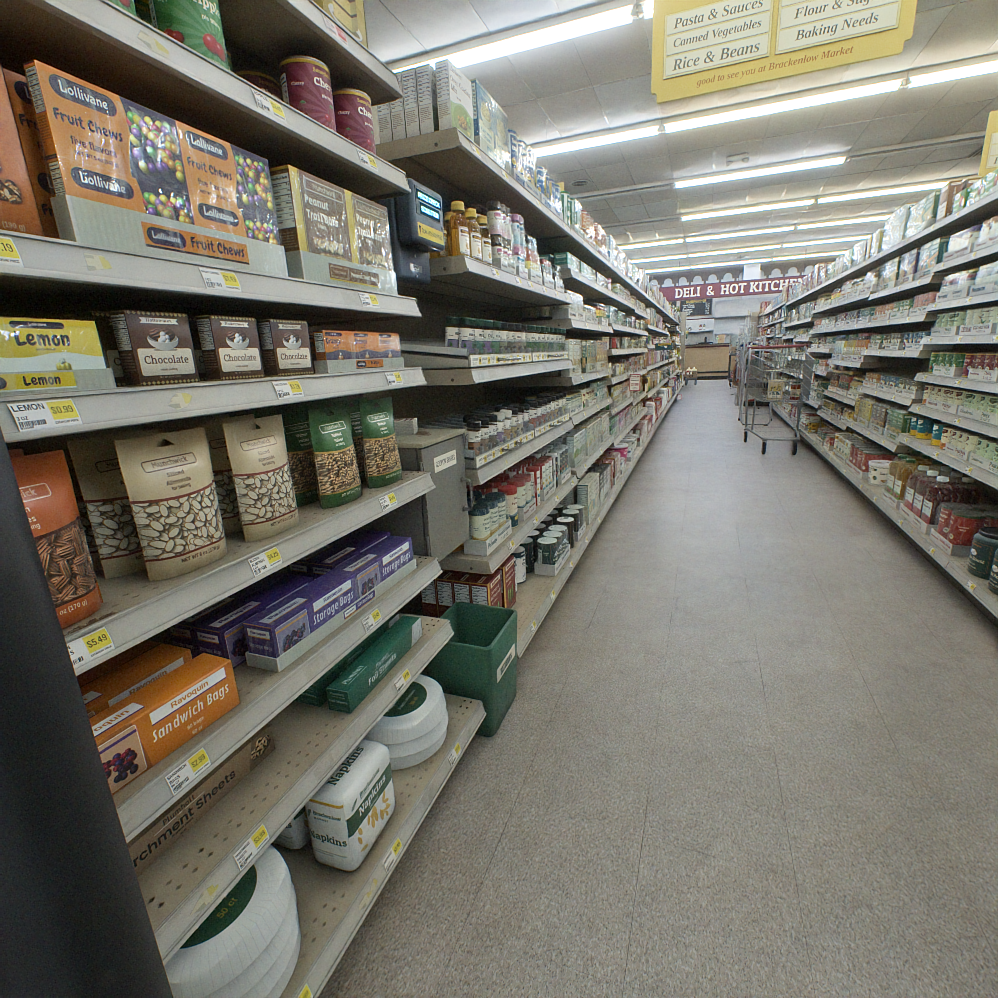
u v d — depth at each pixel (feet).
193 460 2.402
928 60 16.845
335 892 3.145
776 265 58.279
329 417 3.289
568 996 2.895
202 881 2.321
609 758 4.571
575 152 23.233
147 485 2.199
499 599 5.929
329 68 3.161
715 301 58.555
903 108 20.307
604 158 24.107
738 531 9.978
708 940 3.137
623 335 18.285
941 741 4.590
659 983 2.935
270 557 2.645
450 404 7.852
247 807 2.700
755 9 8.586
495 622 5.351
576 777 4.383
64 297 2.233
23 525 0.175
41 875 0.182
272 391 2.608
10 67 2.019
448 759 4.044
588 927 3.238
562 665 5.962
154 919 2.169
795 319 24.360
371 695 3.559
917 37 15.527
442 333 7.496
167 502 2.257
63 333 1.826
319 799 3.021
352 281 3.267
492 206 5.463
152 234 2.083
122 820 2.023
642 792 4.205
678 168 25.933
